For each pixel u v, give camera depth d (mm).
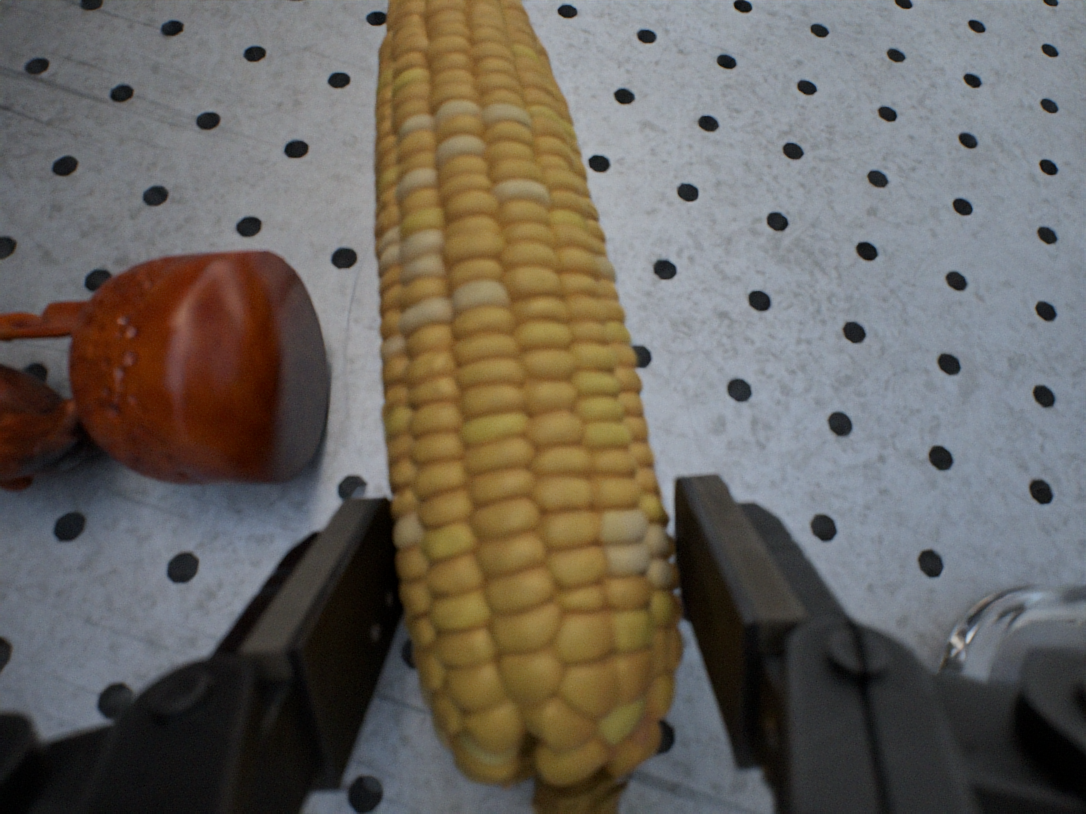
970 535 128
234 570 114
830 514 127
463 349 85
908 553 126
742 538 74
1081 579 127
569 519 77
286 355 107
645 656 78
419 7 116
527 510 77
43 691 105
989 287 151
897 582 124
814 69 171
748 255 148
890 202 157
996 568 126
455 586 77
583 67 164
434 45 107
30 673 105
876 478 131
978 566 126
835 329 143
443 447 82
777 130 162
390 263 99
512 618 74
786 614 60
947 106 171
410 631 85
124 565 113
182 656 108
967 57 178
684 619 125
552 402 83
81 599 110
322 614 68
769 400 135
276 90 153
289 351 108
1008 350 145
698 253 147
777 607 62
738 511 80
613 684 74
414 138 101
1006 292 151
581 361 88
